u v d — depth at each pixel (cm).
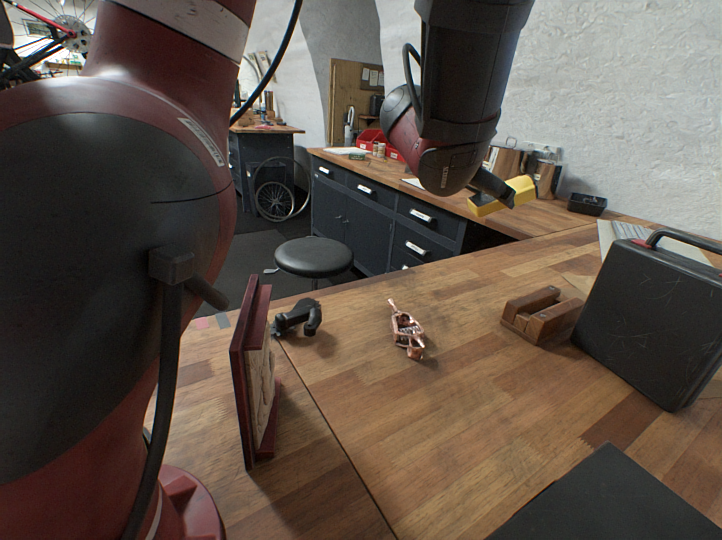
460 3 26.1
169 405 15.6
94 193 12.3
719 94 116.3
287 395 48.0
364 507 35.8
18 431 11.8
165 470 36.6
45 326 11.3
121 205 12.7
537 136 175.8
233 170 370.6
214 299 17.4
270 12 355.9
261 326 34.6
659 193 141.7
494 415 47.6
